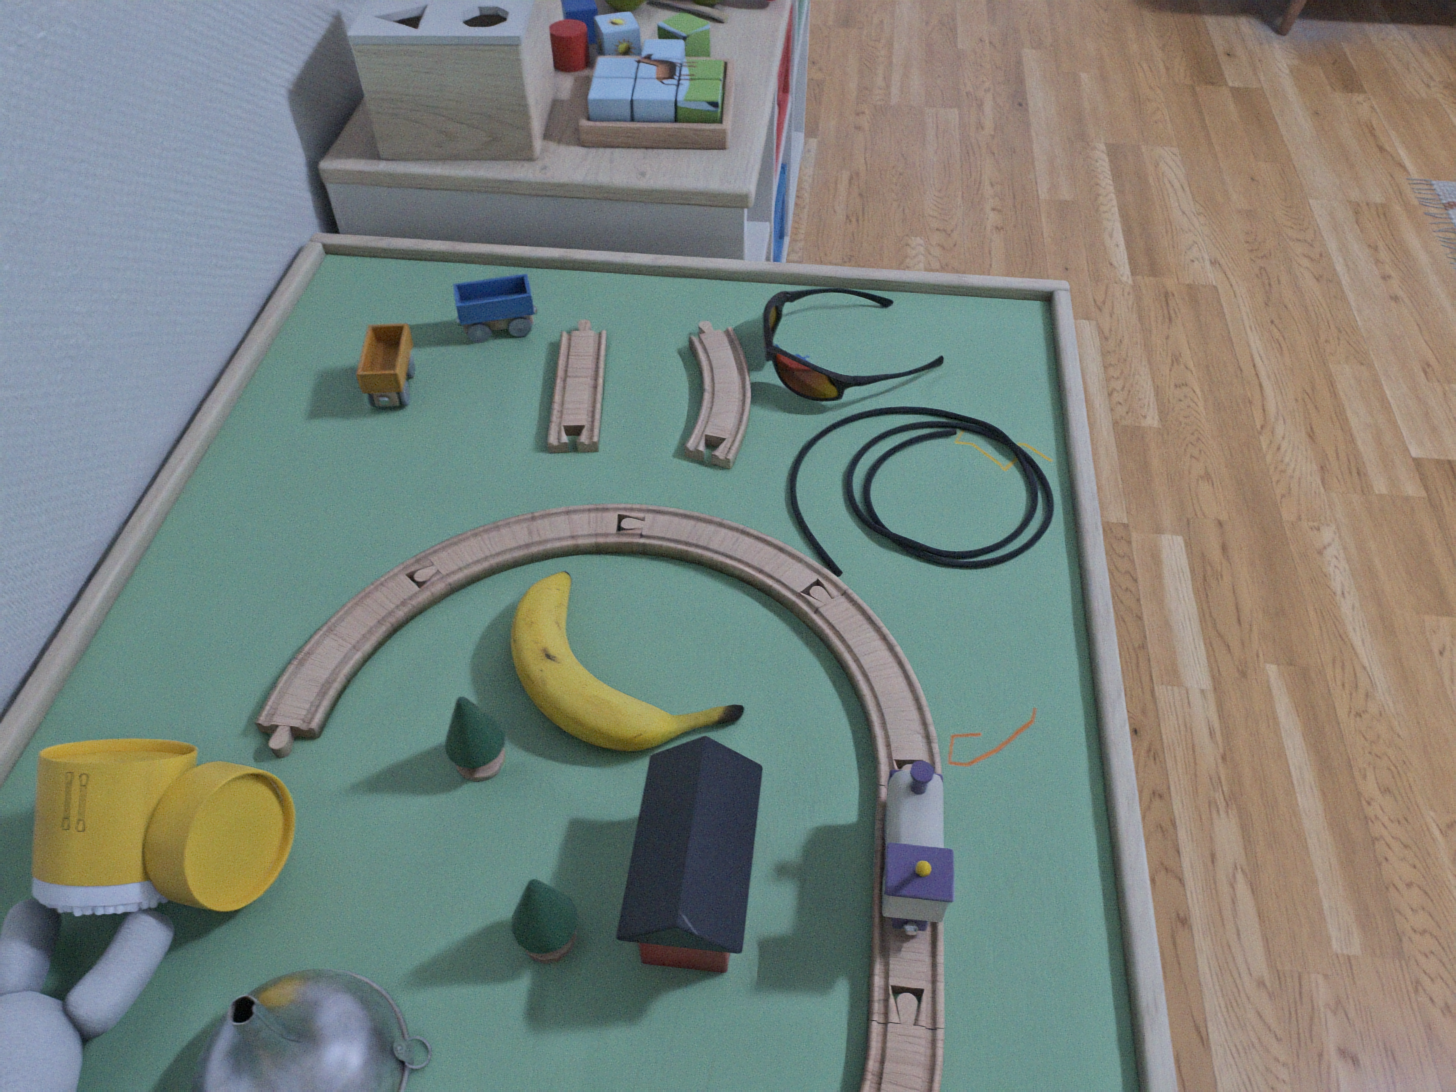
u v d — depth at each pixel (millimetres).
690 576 840
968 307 1056
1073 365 978
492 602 824
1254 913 1186
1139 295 1897
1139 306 1877
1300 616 1446
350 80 1204
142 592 831
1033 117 2294
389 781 727
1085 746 743
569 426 934
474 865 689
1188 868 1220
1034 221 2045
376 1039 595
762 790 722
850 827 705
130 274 862
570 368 980
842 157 2193
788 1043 619
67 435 806
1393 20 2582
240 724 756
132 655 794
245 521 878
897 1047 606
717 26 1311
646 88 1115
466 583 831
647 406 965
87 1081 607
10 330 742
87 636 800
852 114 2304
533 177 1097
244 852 658
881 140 2235
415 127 1090
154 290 893
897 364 1001
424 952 653
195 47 921
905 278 1064
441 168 1107
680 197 1093
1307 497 1586
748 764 670
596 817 710
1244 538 1535
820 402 968
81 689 775
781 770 732
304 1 1092
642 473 912
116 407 858
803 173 2155
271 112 1048
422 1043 620
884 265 1956
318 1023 583
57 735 750
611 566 847
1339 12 2611
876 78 2405
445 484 904
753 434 942
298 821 708
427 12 1056
